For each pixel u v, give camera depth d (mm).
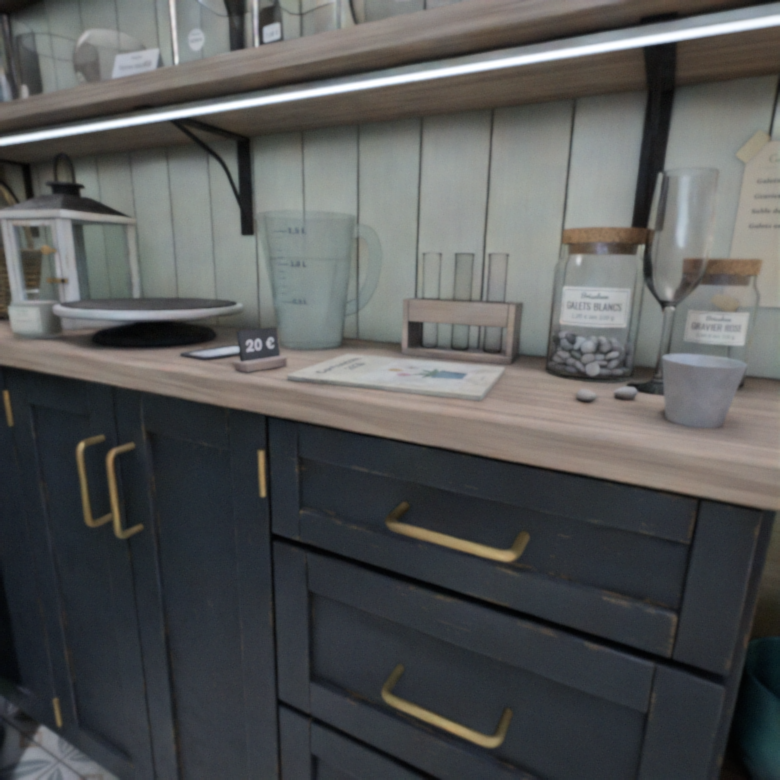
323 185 846
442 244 774
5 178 1252
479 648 505
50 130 827
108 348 731
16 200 1180
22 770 1008
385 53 526
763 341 616
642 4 418
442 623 519
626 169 645
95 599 837
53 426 791
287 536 595
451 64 524
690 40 481
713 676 418
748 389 562
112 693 874
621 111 635
